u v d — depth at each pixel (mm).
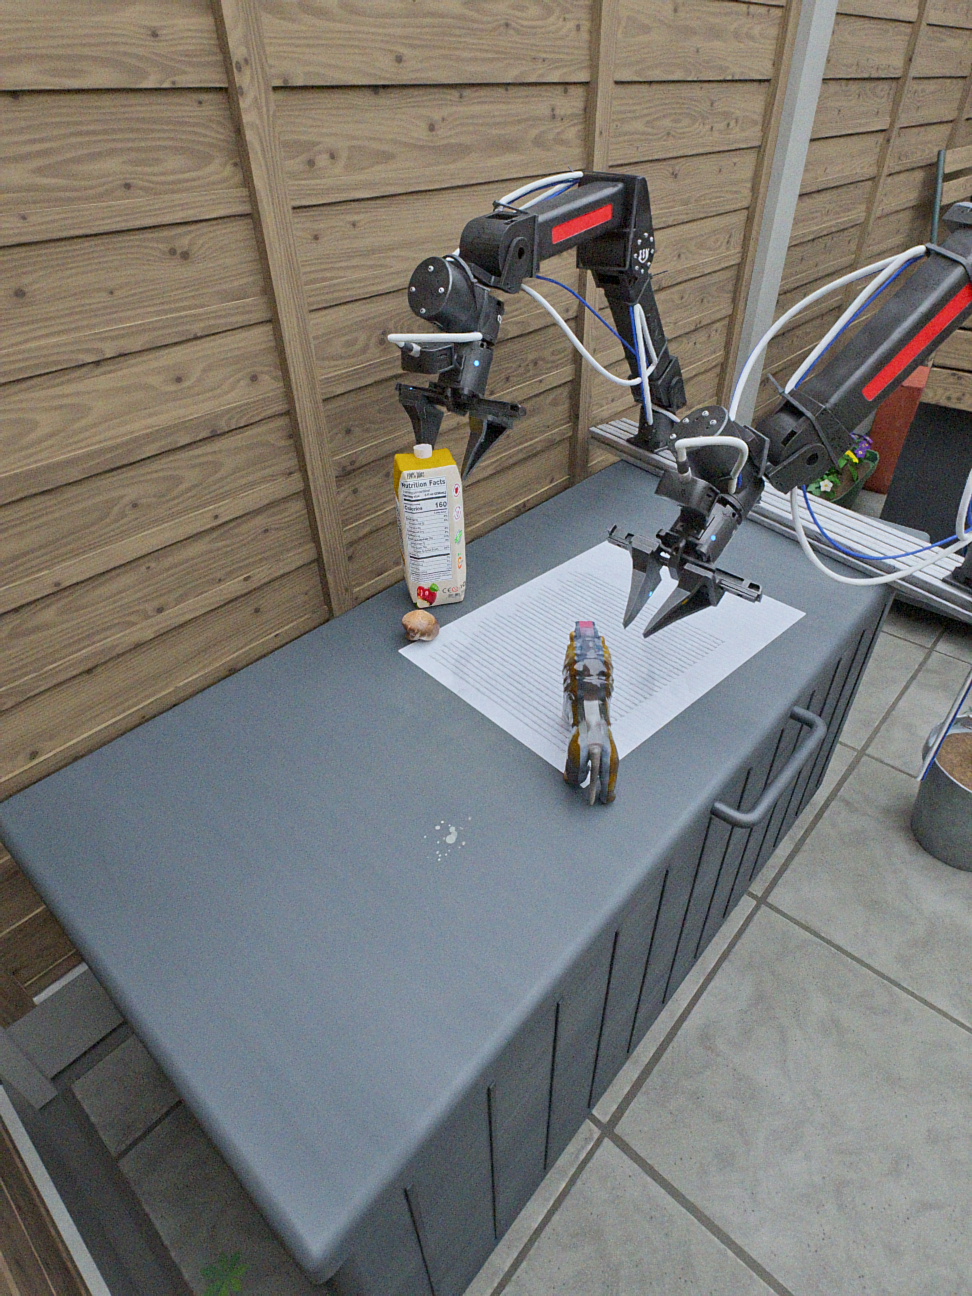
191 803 687
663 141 1227
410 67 829
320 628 909
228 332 798
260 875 622
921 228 2391
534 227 806
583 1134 952
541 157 1031
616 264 965
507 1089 614
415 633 855
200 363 789
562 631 893
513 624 906
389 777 709
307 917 590
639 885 616
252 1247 865
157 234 707
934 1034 1044
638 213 919
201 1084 491
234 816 674
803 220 1738
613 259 962
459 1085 489
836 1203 889
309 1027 520
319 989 542
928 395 1482
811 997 1089
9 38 572
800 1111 969
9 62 575
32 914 907
